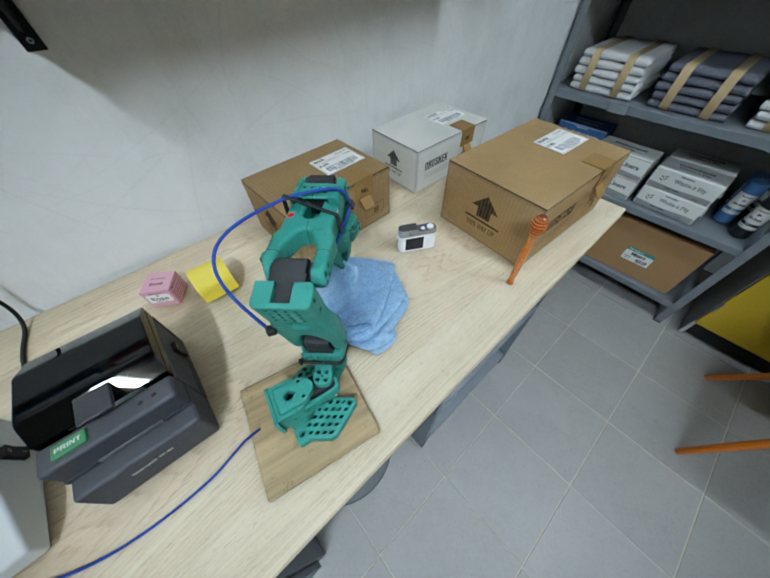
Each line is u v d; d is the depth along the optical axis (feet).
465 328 1.631
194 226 2.094
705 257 4.188
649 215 4.300
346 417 1.264
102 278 1.900
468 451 3.836
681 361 4.566
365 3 2.009
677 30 4.170
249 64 1.767
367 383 1.444
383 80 2.442
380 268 1.888
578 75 4.151
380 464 1.246
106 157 1.583
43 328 1.685
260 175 1.947
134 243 1.905
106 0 1.299
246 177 1.935
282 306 0.733
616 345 4.753
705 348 4.696
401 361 1.514
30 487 1.138
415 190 2.435
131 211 1.795
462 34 2.726
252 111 1.921
